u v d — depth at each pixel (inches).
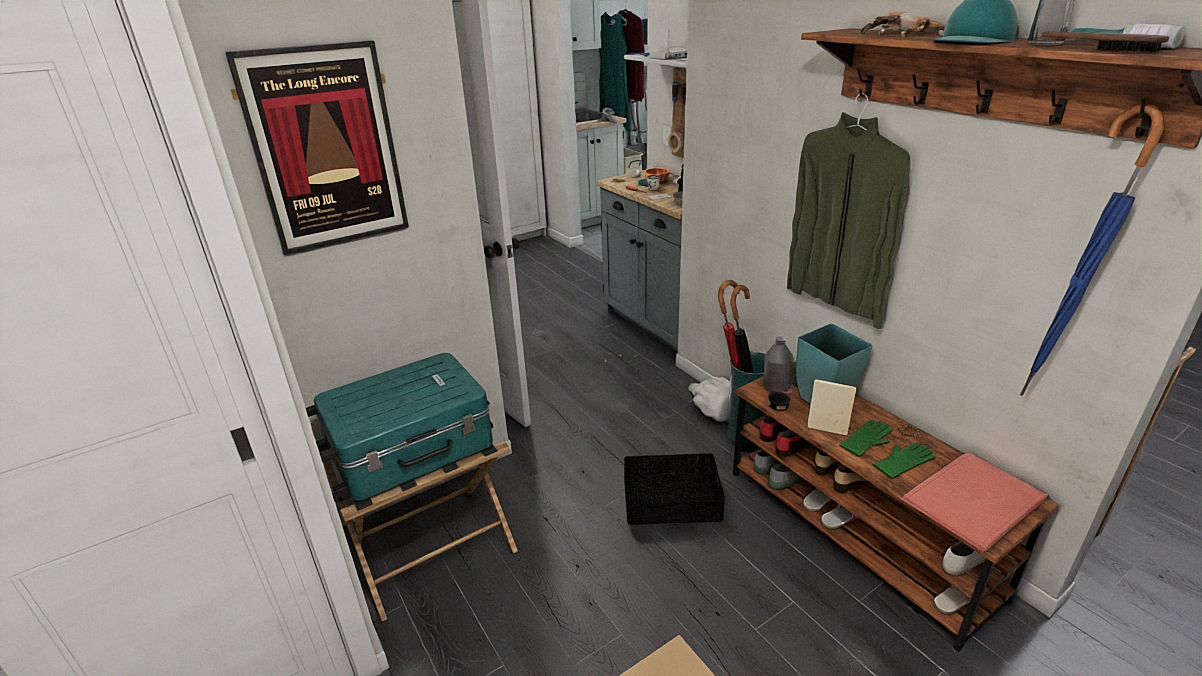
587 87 227.50
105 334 51.55
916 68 79.62
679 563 96.52
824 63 91.04
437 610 90.47
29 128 44.29
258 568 67.41
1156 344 67.87
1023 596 89.24
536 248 208.74
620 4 222.27
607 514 105.62
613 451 119.45
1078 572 93.18
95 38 44.42
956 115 78.05
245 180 77.95
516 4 181.96
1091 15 64.29
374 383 88.35
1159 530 99.58
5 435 50.37
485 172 103.95
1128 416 72.07
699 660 82.64
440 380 88.46
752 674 81.06
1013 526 77.24
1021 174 73.94
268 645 71.95
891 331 94.86
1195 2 57.78
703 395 124.53
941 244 84.46
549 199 210.70
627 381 139.70
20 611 55.95
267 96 75.58
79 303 49.77
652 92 151.55
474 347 106.19
